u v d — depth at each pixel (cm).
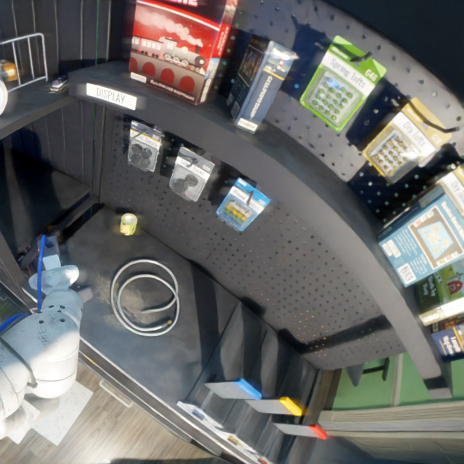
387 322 26.7
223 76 24.5
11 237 65.0
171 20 15.4
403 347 24.3
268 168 21.9
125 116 44.2
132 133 42.3
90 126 52.6
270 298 55.0
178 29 16.1
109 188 68.5
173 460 126.9
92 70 28.5
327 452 117.1
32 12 27.8
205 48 16.5
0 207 69.4
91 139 56.3
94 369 117.4
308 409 50.2
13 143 79.4
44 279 39.3
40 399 90.0
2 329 22.4
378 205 18.5
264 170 22.5
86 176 70.7
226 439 49.6
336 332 42.1
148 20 17.0
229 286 64.5
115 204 72.9
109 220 73.8
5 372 18.7
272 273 49.0
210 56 17.0
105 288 64.9
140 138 42.2
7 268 54.0
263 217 40.7
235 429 50.5
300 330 52.9
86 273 66.5
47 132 63.4
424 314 12.3
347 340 40.0
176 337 60.2
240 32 16.1
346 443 107.9
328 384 140.4
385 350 29.6
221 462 124.7
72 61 37.7
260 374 55.8
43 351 21.4
